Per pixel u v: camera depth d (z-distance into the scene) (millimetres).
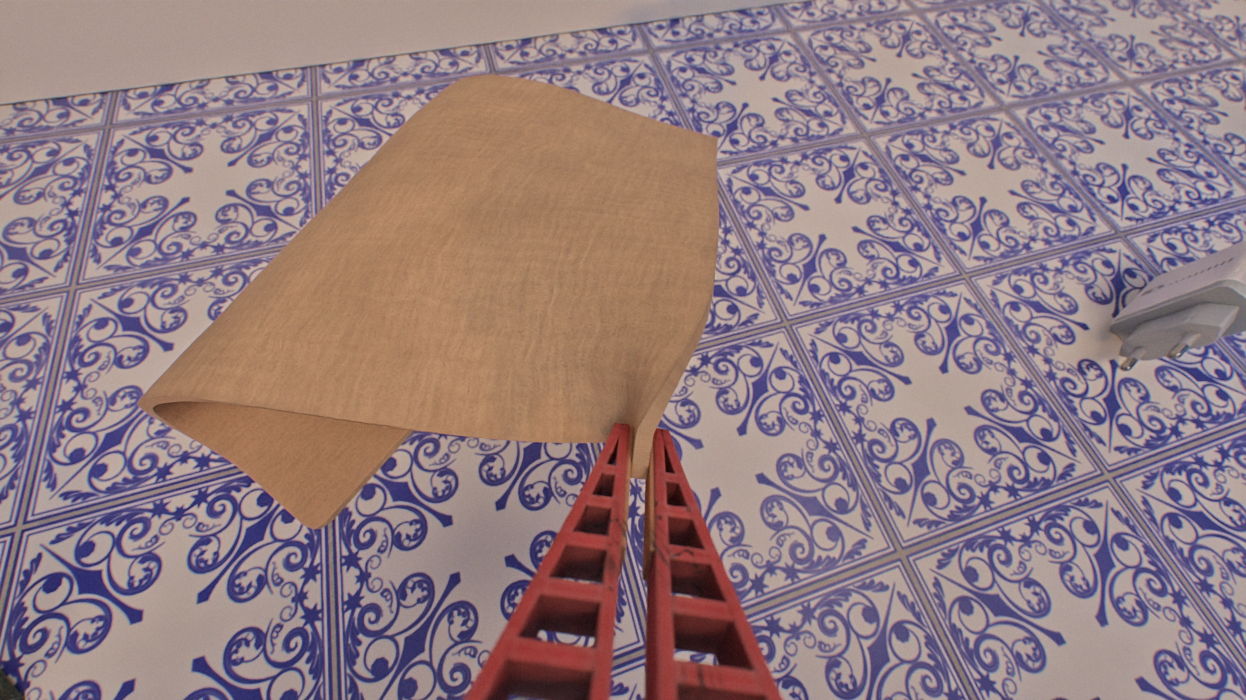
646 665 64
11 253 206
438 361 119
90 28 223
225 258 211
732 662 62
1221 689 160
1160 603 170
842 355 207
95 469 170
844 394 199
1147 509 185
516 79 219
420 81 268
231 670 147
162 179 228
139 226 215
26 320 193
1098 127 283
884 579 169
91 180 225
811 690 153
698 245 122
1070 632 165
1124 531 181
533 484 176
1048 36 321
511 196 146
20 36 219
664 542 72
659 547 71
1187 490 189
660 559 69
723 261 225
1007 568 173
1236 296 178
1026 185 258
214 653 149
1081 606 168
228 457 166
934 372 206
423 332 122
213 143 239
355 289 129
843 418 194
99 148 234
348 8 246
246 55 253
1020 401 202
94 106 245
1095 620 167
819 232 236
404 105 259
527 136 179
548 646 56
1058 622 166
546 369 117
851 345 209
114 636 149
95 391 182
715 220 138
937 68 299
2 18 211
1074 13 335
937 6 330
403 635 153
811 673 155
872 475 185
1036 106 288
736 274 222
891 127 273
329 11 245
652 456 93
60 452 172
